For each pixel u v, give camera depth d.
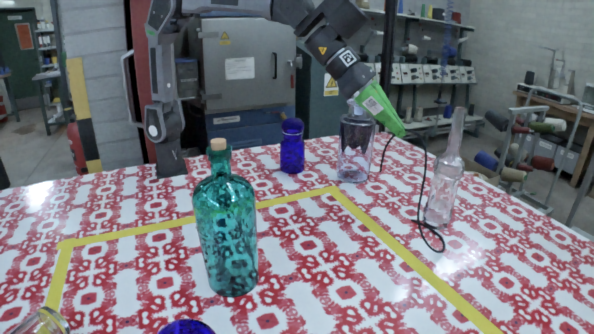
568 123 2.988
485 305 0.392
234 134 2.322
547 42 3.011
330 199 0.669
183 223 0.571
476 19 3.862
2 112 4.490
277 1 0.492
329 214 0.616
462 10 3.858
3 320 0.322
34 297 0.363
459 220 0.597
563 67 2.727
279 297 0.419
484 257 0.489
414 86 3.527
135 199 0.642
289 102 2.367
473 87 4.201
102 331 0.335
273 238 0.542
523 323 0.352
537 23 3.061
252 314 0.389
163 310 0.382
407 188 0.721
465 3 3.834
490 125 4.061
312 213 0.618
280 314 0.391
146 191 0.676
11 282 0.381
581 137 2.865
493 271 0.456
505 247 0.511
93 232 0.524
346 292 0.429
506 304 0.388
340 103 2.830
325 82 2.674
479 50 3.958
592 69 2.613
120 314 0.365
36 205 0.589
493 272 0.453
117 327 0.345
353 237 0.549
